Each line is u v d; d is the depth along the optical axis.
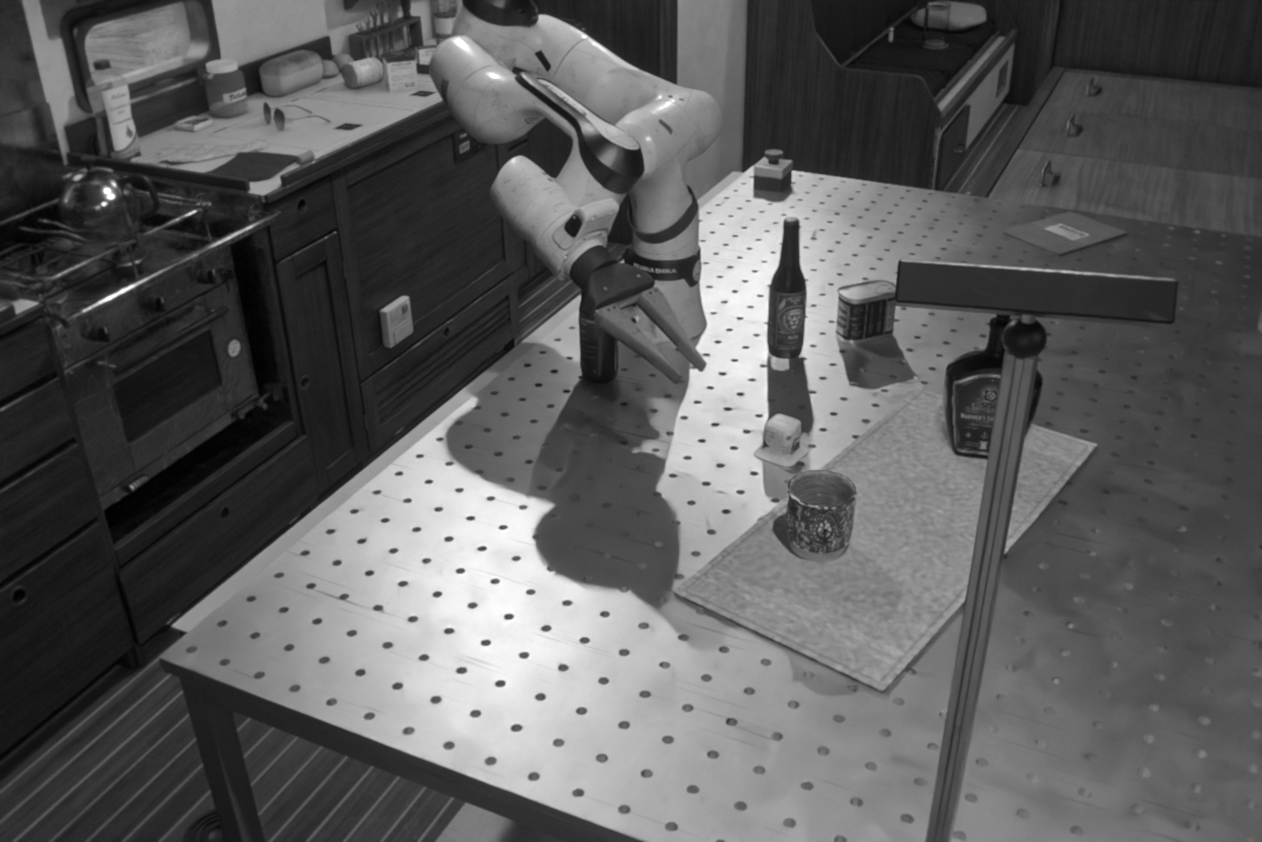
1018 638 1.369
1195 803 1.150
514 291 3.891
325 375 3.090
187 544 2.723
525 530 1.564
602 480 1.665
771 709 1.274
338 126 3.192
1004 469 0.822
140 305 2.558
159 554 2.647
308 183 2.845
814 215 2.540
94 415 2.500
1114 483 1.638
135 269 2.554
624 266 1.621
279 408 3.016
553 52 1.913
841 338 2.023
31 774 2.415
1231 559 1.485
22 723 2.397
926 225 2.482
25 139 2.826
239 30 3.404
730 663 1.338
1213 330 2.043
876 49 5.764
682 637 1.385
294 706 1.288
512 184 1.634
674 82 4.457
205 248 2.533
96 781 2.399
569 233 1.584
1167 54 3.670
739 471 1.679
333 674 1.331
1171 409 1.811
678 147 1.857
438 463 1.709
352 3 3.768
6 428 2.223
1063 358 1.960
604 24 4.432
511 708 1.281
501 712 1.276
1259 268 2.272
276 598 1.449
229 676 1.330
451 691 1.305
